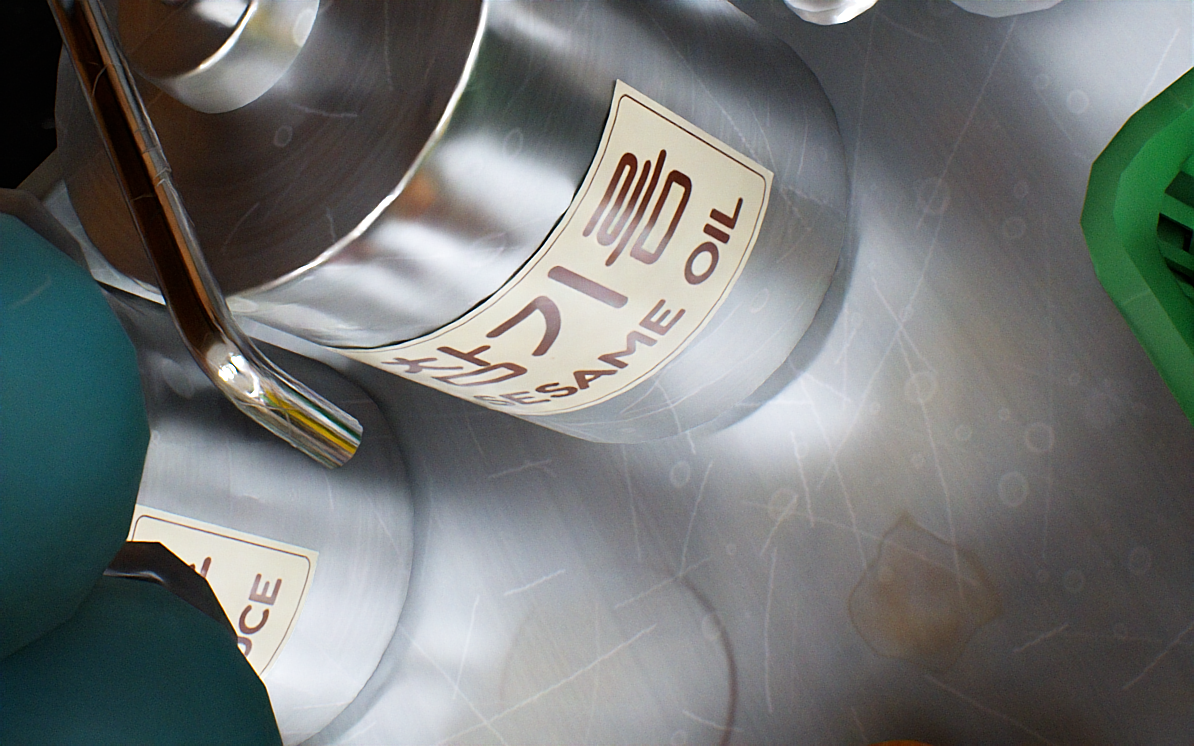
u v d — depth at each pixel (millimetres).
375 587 593
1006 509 511
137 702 65
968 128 551
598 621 569
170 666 66
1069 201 527
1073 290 519
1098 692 482
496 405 543
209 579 544
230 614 552
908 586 520
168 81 455
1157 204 430
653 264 501
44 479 53
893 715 511
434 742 587
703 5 529
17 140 698
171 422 541
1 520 52
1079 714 483
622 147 479
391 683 602
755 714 533
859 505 535
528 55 452
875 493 533
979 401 525
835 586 532
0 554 53
